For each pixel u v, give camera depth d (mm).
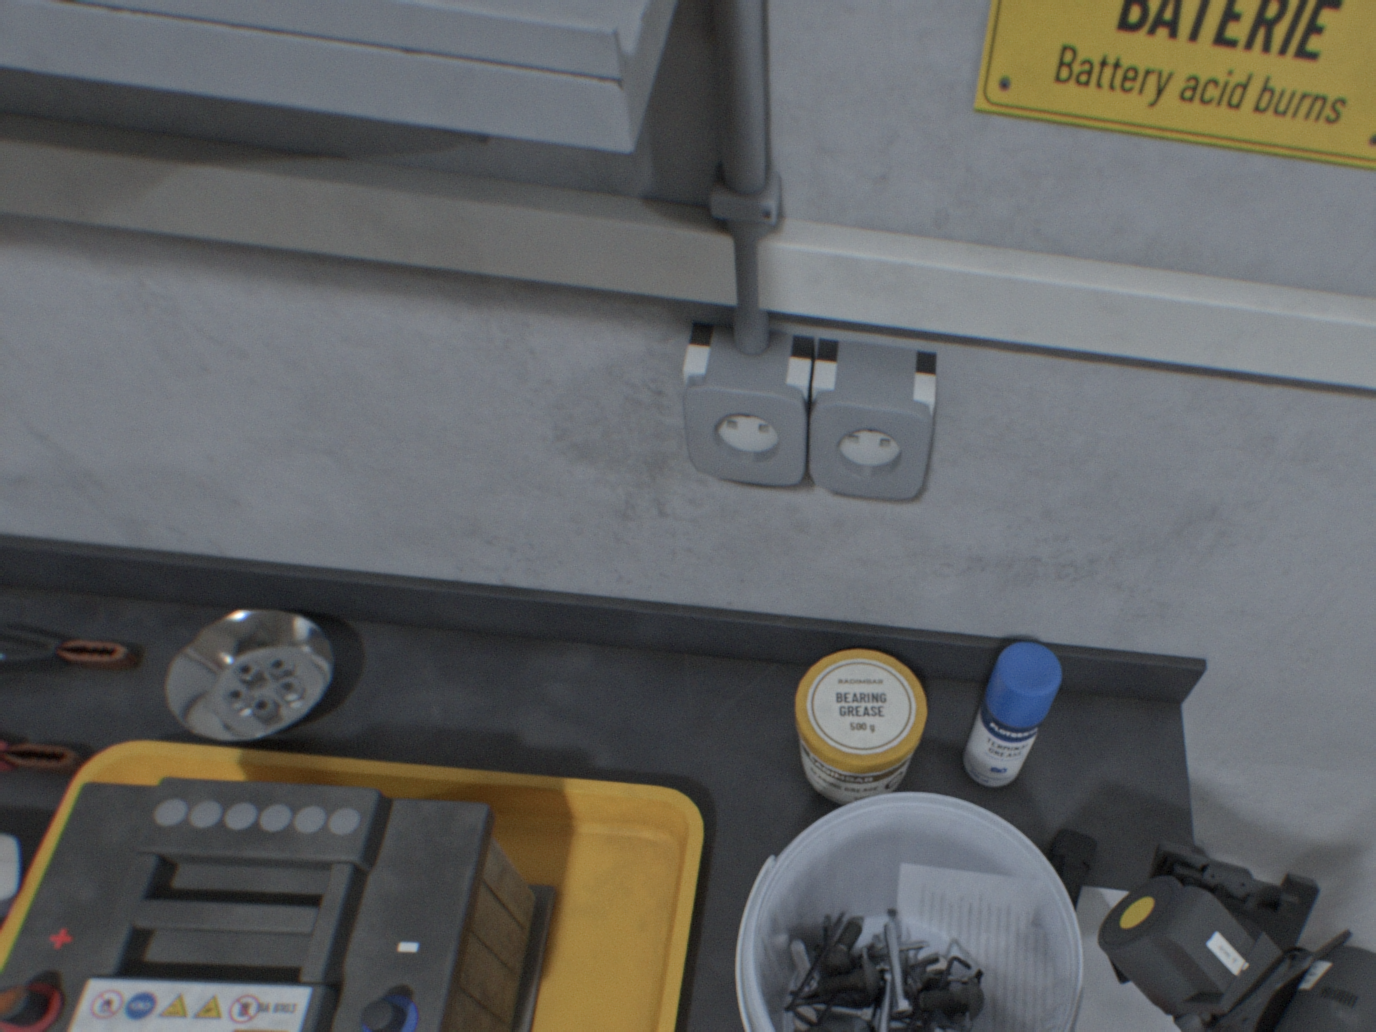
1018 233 491
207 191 469
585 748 791
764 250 483
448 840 566
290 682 760
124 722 757
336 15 241
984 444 621
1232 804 1086
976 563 728
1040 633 806
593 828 756
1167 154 453
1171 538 693
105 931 522
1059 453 624
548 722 797
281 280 536
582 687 815
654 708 814
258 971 522
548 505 693
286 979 522
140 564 759
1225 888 605
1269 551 700
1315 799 1064
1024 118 441
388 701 790
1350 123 434
